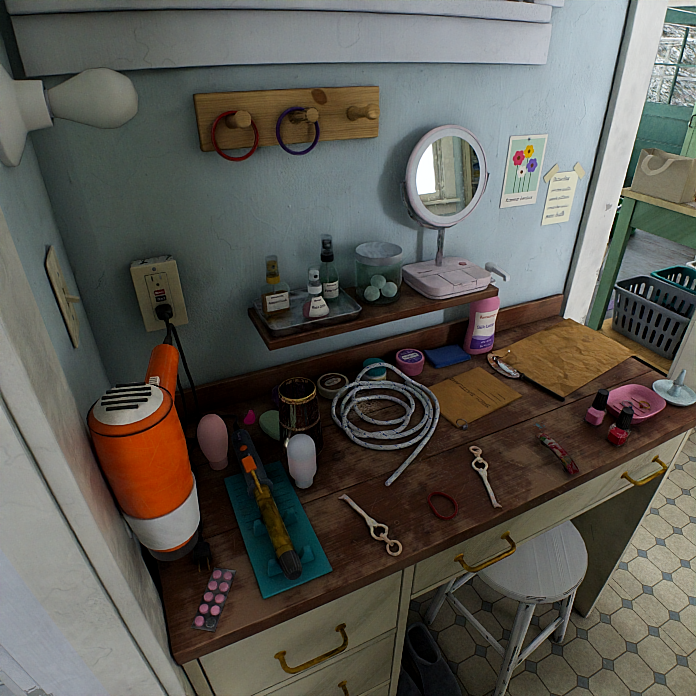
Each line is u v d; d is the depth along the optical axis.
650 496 1.078
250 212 0.781
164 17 0.584
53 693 0.451
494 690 1.179
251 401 0.951
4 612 0.373
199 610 0.583
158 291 0.740
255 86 0.688
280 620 0.596
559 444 0.837
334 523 0.701
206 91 0.663
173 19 0.590
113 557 0.403
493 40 0.791
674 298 2.649
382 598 0.726
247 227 0.791
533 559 1.075
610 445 0.832
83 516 0.366
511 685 1.230
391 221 0.906
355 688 0.872
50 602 0.389
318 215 0.836
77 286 0.719
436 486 0.760
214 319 0.849
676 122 4.785
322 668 0.769
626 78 0.951
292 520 0.692
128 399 0.431
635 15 0.882
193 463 0.791
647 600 1.419
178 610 0.586
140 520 0.469
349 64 0.728
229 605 0.593
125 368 0.821
